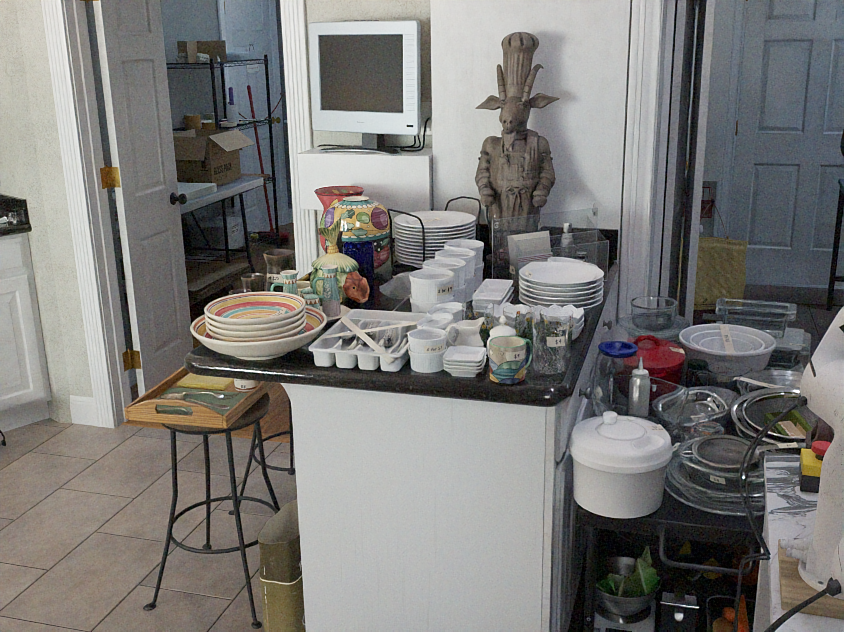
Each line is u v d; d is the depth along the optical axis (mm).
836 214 5981
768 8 5752
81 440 4033
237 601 2876
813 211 6013
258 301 2394
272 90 8018
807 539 1514
